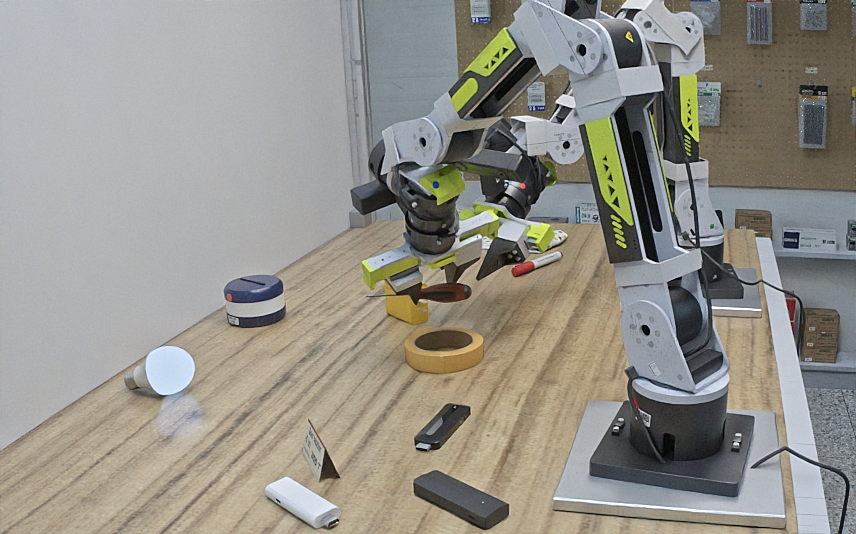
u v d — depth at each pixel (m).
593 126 0.750
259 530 0.747
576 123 1.161
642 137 0.787
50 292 0.985
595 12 0.782
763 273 1.391
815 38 2.637
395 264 1.028
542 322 1.222
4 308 0.910
